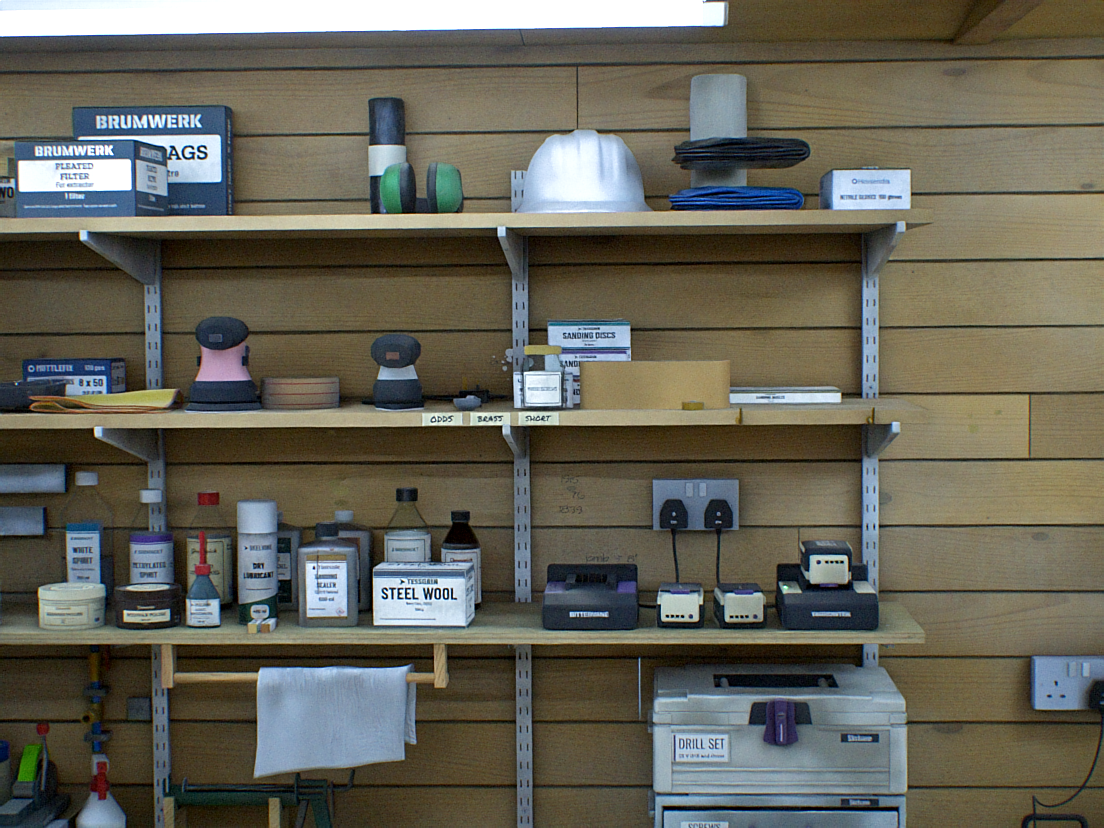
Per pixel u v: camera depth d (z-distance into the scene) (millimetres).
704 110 3418
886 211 3090
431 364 3578
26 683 3645
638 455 3570
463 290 3569
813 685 3451
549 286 3561
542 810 3612
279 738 3277
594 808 3608
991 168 3513
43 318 3607
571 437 3574
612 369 3245
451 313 3572
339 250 3575
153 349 3581
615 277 3555
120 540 3622
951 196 3519
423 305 3573
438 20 2768
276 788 3518
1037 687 3518
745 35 3469
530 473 3581
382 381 3260
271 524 3347
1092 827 3567
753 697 3255
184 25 2787
